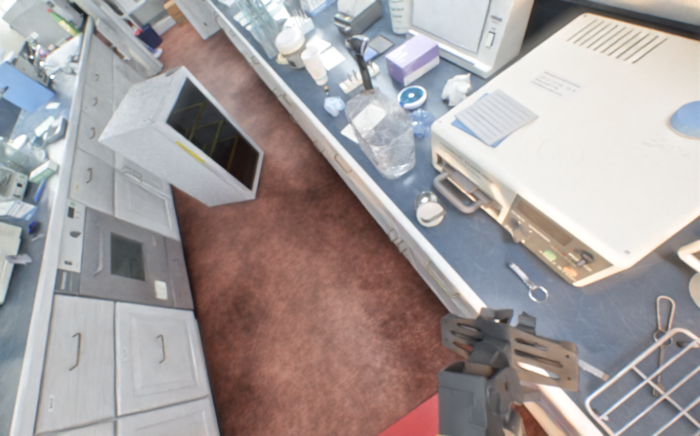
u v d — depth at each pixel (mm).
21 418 757
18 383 812
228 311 1673
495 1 645
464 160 516
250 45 1379
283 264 1702
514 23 664
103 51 2922
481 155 478
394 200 683
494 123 488
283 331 1499
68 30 2821
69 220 1291
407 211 657
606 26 524
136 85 1652
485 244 563
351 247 1602
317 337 1423
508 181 444
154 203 1972
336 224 1712
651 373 403
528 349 299
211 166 1664
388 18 1079
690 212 345
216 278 1824
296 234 1777
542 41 701
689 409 375
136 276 1620
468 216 602
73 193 1409
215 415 1405
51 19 2804
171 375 1242
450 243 588
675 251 459
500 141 474
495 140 471
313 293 1545
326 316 1459
